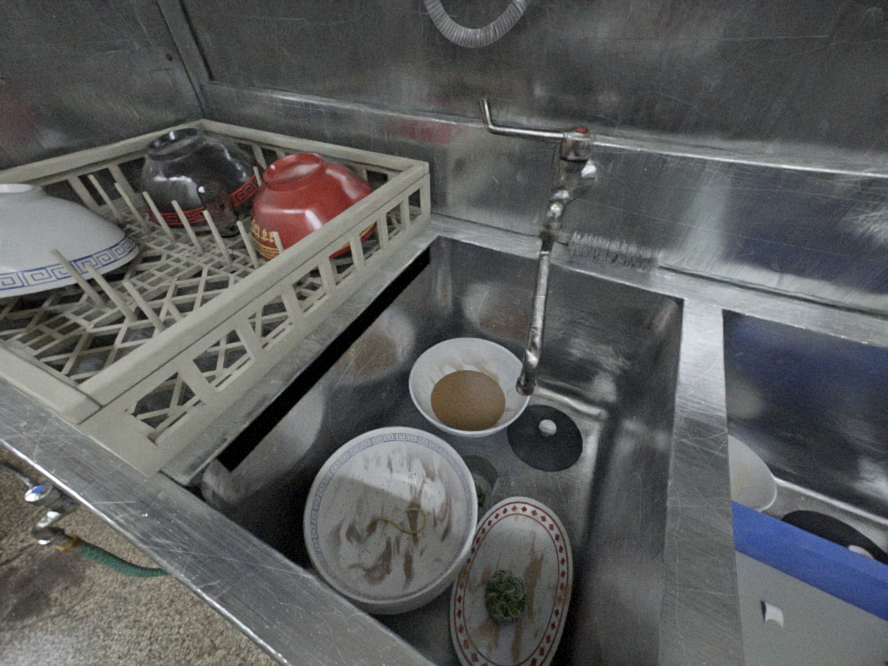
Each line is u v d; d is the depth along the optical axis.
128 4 0.599
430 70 0.533
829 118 0.390
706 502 0.295
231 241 0.577
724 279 0.476
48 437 0.341
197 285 0.513
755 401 0.526
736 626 0.241
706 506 0.293
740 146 0.432
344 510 0.483
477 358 0.707
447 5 0.476
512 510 0.542
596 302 0.542
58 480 0.313
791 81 0.385
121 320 0.465
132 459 0.293
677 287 0.493
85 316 0.443
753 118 0.413
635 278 0.508
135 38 0.616
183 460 0.323
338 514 0.474
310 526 0.425
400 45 0.531
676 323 0.464
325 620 0.243
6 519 1.062
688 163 0.435
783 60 0.379
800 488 0.574
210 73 0.725
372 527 0.484
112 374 0.264
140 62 0.628
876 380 0.440
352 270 0.507
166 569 0.266
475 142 0.535
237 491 0.368
